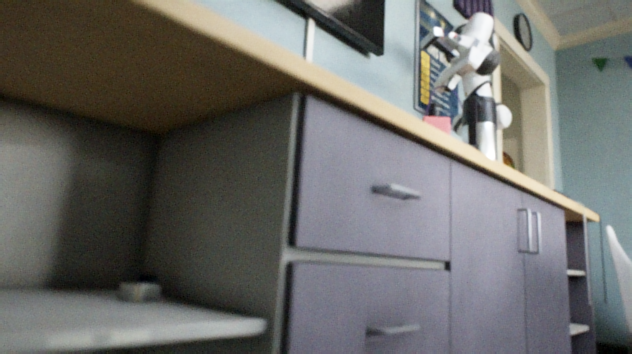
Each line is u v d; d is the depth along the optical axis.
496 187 1.219
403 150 0.878
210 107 0.801
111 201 0.940
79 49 0.595
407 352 0.819
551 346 1.439
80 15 0.505
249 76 0.649
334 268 0.693
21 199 0.818
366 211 0.769
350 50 1.656
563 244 1.659
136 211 0.978
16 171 0.817
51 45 0.588
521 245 1.321
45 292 0.760
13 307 0.573
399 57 1.914
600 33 3.648
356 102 0.736
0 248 0.787
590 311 1.970
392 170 0.842
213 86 0.698
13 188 0.811
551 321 1.464
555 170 3.554
